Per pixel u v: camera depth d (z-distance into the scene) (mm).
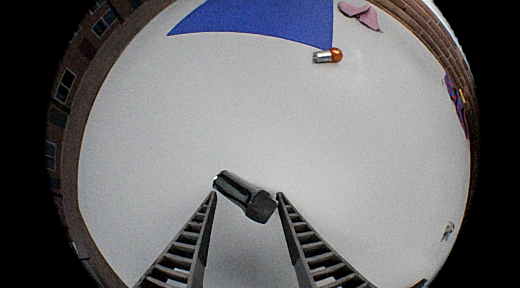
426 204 108
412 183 123
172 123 160
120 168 150
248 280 111
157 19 274
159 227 129
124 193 140
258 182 140
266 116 155
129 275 91
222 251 122
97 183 144
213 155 148
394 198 123
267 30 190
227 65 176
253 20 201
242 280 111
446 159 117
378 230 115
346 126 149
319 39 182
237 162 145
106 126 174
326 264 62
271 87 164
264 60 175
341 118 151
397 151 137
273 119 154
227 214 133
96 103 203
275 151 146
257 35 190
